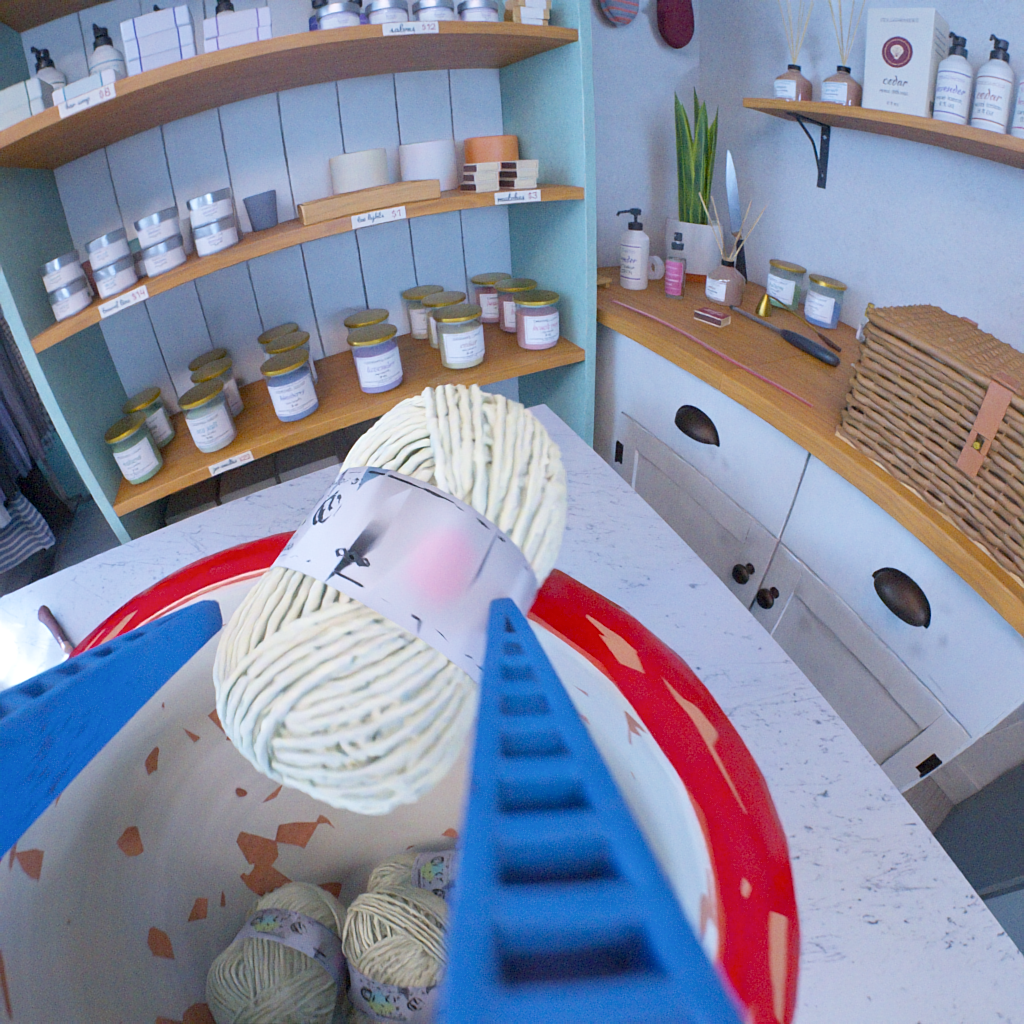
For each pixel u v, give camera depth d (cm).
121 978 10.4
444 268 92.8
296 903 20.0
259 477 87.1
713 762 12.2
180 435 75.0
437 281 94.0
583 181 65.6
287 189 68.6
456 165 79.6
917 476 41.3
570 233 75.2
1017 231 42.4
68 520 144.4
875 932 21.9
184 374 79.5
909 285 67.4
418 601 9.6
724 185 97.7
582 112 57.3
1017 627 30.7
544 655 7.6
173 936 15.3
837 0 44.5
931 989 16.7
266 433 71.5
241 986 12.9
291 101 58.0
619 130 88.4
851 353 71.5
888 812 29.2
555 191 64.9
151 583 54.2
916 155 52.1
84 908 10.9
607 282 93.4
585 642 15.9
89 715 5.8
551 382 103.0
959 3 28.3
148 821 17.6
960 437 34.9
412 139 72.5
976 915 19.6
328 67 49.1
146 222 44.2
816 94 62.2
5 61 24.5
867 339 42.1
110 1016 8.2
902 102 42.6
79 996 7.6
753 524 70.0
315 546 10.1
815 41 54.3
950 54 31.9
